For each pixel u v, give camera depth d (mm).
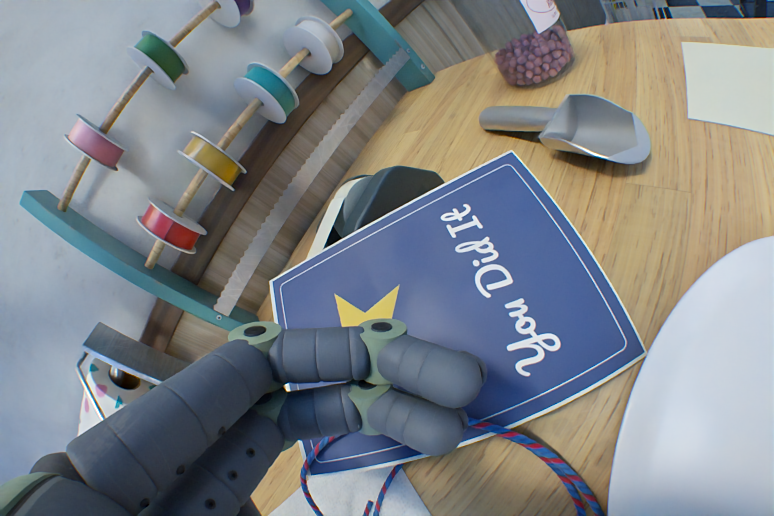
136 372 208
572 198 139
